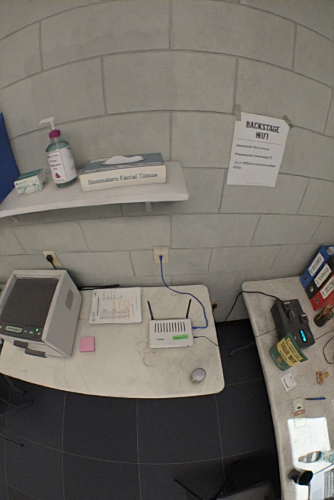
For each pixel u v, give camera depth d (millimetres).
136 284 1140
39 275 851
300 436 479
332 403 552
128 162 504
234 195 755
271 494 368
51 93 425
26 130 493
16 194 525
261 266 1094
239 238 924
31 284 845
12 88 369
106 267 1020
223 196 757
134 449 911
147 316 986
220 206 790
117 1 237
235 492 440
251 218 840
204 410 1149
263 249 990
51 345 657
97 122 526
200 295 1078
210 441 959
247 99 489
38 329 656
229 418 1085
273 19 266
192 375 662
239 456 838
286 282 1122
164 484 696
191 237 903
